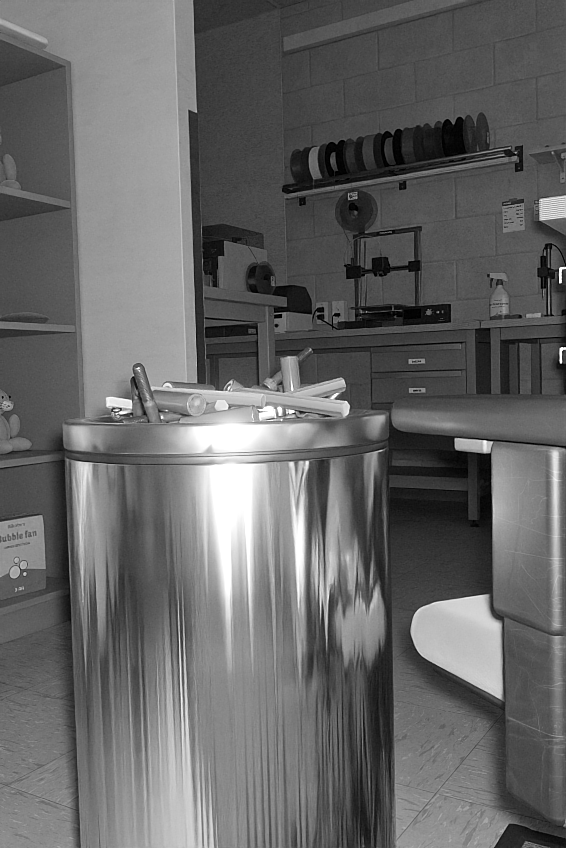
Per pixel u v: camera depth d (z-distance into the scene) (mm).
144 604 647
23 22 2284
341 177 4228
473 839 1132
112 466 654
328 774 666
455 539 3217
